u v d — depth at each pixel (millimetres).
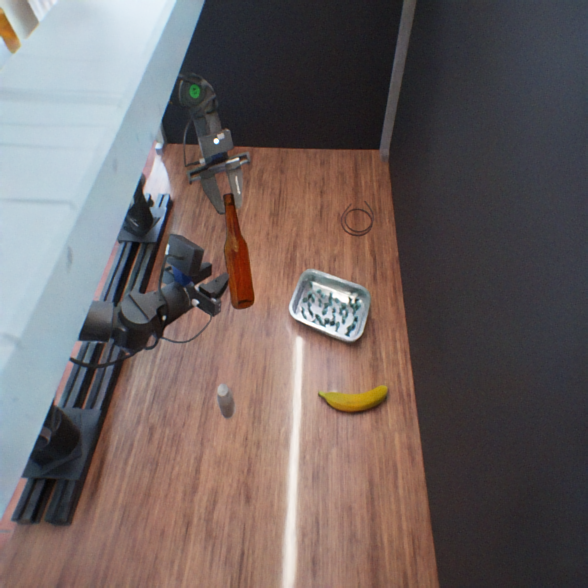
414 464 911
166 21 119
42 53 107
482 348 614
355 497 879
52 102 95
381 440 940
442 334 797
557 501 432
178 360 1066
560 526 429
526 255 498
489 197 607
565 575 426
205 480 907
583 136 407
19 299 66
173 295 743
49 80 100
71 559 842
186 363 1060
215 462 926
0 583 834
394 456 921
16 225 75
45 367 70
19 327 64
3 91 98
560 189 437
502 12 597
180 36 131
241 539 845
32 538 866
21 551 856
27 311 66
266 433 956
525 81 520
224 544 842
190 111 880
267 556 828
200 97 870
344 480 897
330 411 979
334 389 1008
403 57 1242
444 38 863
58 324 73
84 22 116
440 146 855
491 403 580
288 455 928
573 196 416
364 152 1498
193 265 736
